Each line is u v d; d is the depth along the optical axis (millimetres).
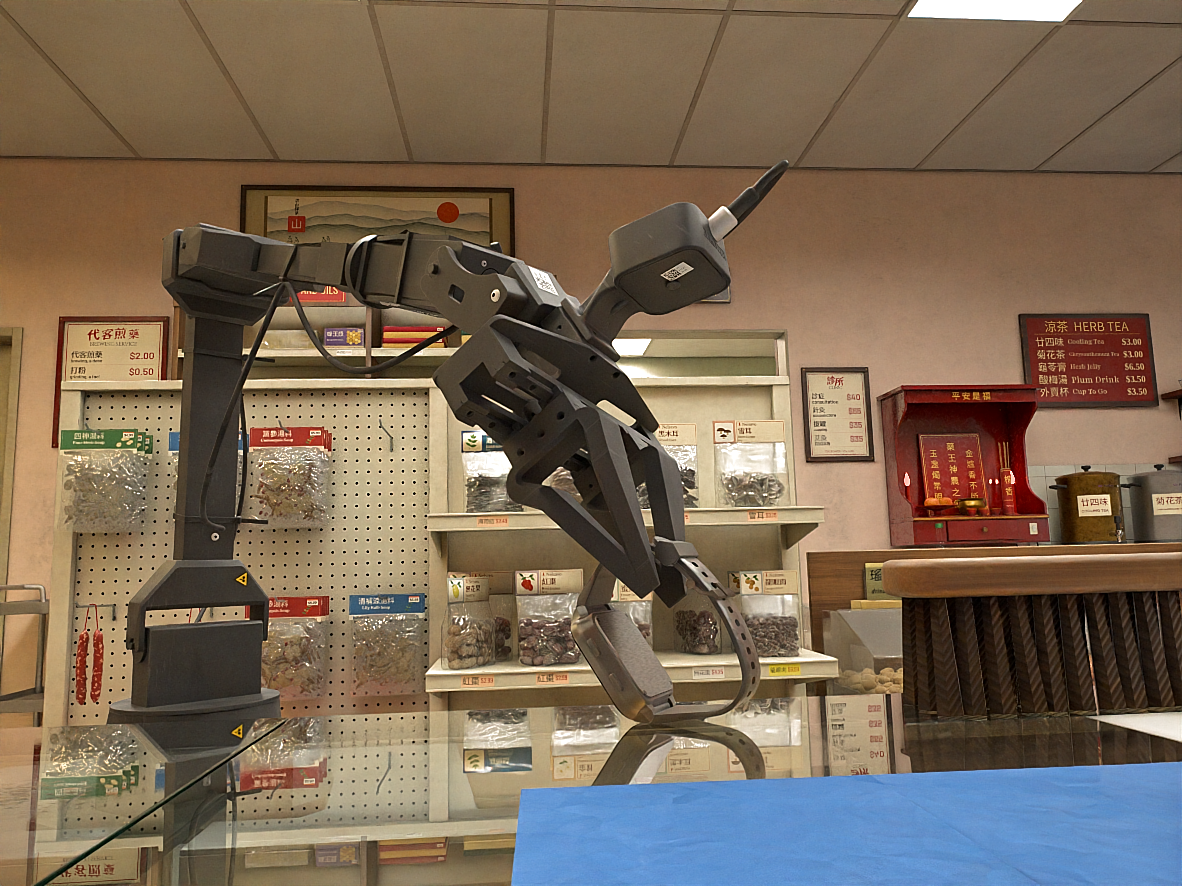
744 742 1965
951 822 217
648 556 361
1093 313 4312
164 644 670
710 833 213
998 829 210
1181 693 366
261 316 750
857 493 4088
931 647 376
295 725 1890
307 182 4069
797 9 3041
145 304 3931
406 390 2009
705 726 1963
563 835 214
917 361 4202
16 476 3785
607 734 1943
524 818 229
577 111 3690
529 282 436
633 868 190
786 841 205
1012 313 4276
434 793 709
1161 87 3617
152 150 3935
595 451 367
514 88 3499
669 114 3734
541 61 3316
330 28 3081
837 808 231
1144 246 4385
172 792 631
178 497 708
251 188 4026
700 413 2059
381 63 3303
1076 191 4395
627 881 182
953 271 4280
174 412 1958
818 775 3890
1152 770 262
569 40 3188
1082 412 4237
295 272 596
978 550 2074
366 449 1983
